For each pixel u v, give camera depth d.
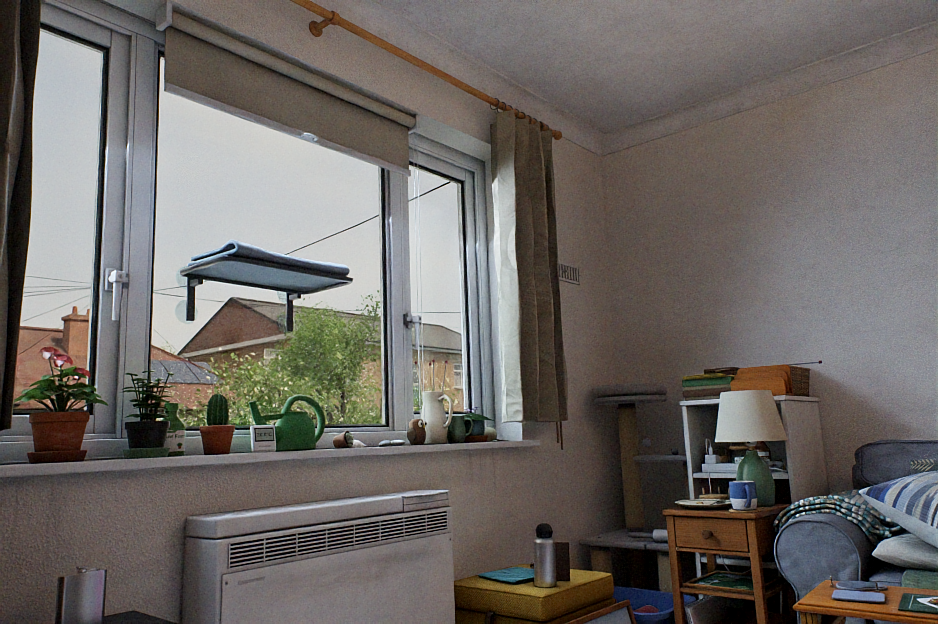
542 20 2.716
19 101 1.608
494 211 3.039
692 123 3.522
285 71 2.343
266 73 2.320
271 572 1.840
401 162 2.742
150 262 2.051
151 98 2.109
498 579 2.399
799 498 2.672
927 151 2.878
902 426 2.835
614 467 3.530
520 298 2.838
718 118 3.436
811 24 2.824
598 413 3.485
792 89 3.232
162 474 1.842
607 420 3.540
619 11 2.679
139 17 2.111
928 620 1.515
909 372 2.838
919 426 2.799
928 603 1.615
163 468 1.846
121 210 2.014
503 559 2.805
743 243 3.305
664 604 2.792
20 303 1.553
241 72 2.248
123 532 1.753
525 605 2.222
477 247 3.180
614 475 3.520
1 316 1.515
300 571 1.905
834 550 2.166
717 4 2.663
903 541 2.098
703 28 2.816
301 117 2.404
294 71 2.361
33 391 1.702
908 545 2.074
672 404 3.446
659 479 3.450
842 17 2.787
